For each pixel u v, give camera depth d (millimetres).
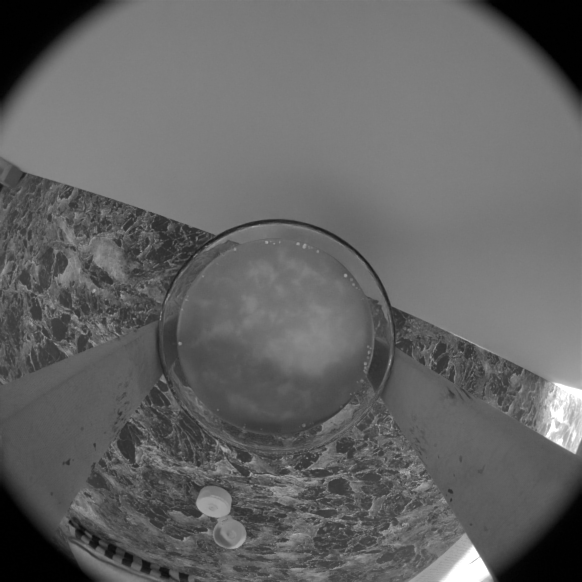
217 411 89
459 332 240
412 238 114
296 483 212
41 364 185
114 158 126
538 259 71
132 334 63
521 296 106
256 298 97
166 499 187
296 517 204
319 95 56
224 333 94
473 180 60
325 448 222
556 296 82
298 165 94
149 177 147
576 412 299
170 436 203
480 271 109
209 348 92
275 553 189
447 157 58
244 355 93
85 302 209
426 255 123
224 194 143
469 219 79
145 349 66
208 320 94
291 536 197
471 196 67
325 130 70
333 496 213
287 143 83
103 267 217
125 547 153
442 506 223
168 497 188
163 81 58
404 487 223
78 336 202
